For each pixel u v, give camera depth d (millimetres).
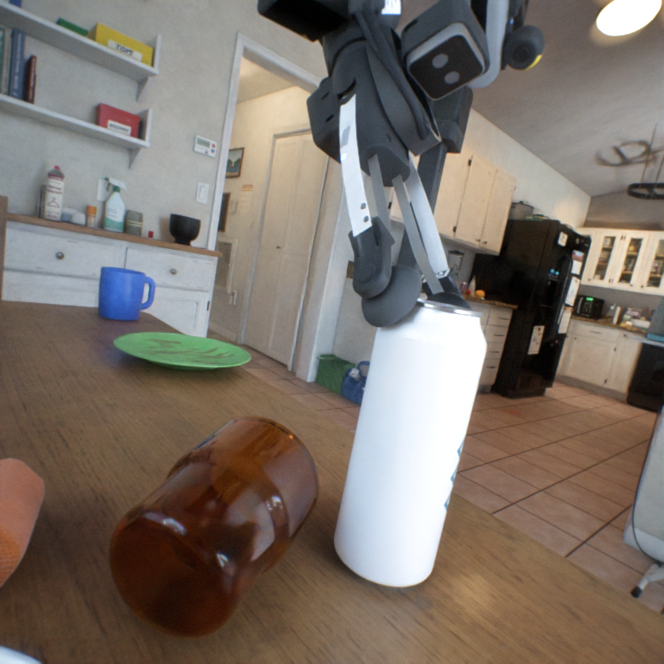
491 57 579
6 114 1972
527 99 3897
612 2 2754
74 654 187
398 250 3885
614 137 4522
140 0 2198
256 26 2605
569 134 4495
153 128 2374
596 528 2008
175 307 2253
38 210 2066
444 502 260
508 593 280
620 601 294
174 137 2454
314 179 3699
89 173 2232
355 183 265
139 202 2416
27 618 199
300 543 289
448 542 323
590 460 2951
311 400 3075
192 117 2492
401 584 257
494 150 4470
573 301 4709
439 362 236
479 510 381
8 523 206
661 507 1840
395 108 303
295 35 2778
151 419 436
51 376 499
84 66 2114
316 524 314
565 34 3082
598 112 4064
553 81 3624
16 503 221
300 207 3829
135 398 483
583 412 4391
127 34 2197
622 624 271
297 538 294
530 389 4521
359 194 260
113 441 377
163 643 199
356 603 246
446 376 238
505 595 277
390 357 247
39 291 1853
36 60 1995
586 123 4267
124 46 2019
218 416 477
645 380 5142
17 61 1794
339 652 213
